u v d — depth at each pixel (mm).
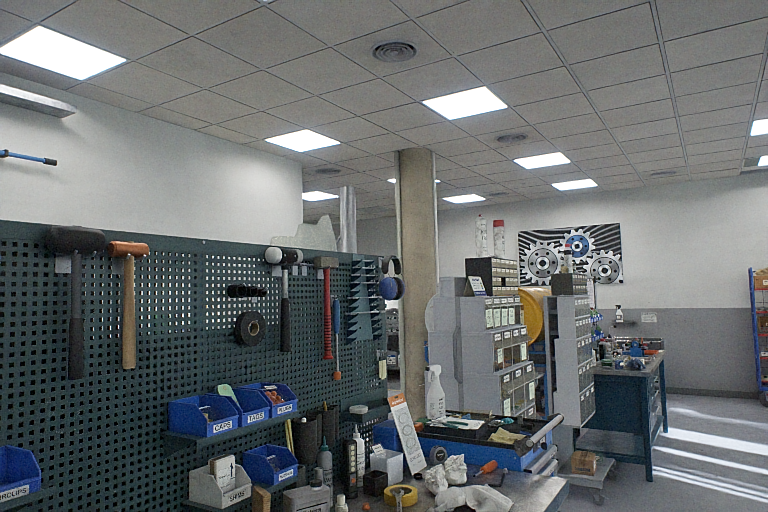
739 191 7719
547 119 4996
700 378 7855
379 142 5611
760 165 7095
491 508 1640
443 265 10170
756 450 5159
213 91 4134
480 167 6833
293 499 1338
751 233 7616
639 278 8357
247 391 1511
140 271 1333
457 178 7450
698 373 7872
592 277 6151
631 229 8455
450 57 3646
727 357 7692
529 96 4400
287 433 1674
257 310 1665
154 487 1328
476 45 3472
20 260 1103
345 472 1824
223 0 2875
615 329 8503
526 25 3229
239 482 1441
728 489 4182
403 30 3251
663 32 3361
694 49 3610
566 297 4148
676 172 7376
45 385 1129
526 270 9284
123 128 4444
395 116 4807
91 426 1205
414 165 5839
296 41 3357
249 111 4587
